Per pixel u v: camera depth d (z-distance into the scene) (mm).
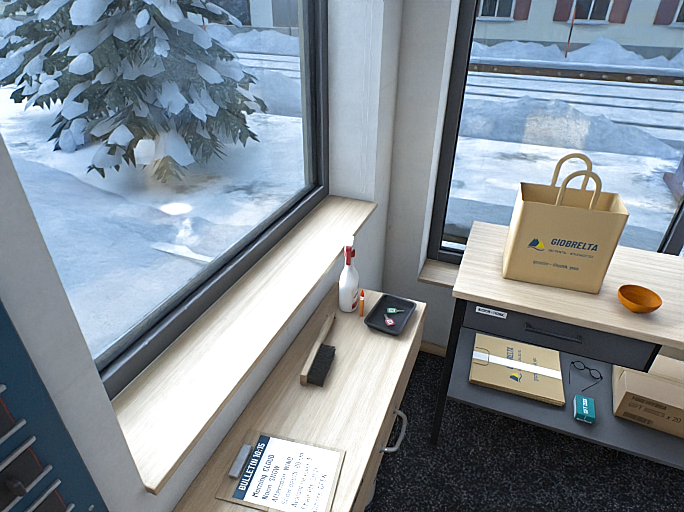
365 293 1470
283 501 867
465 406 2095
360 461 946
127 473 710
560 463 1847
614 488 1757
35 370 506
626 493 1740
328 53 1564
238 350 1048
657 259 1643
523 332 1458
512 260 1476
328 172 1794
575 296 1437
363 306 1346
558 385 1774
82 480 607
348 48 1530
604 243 1353
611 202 1444
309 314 1355
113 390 914
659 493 1741
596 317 1345
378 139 1678
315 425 1023
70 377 568
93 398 611
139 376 974
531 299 1420
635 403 1613
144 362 985
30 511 533
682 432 1582
